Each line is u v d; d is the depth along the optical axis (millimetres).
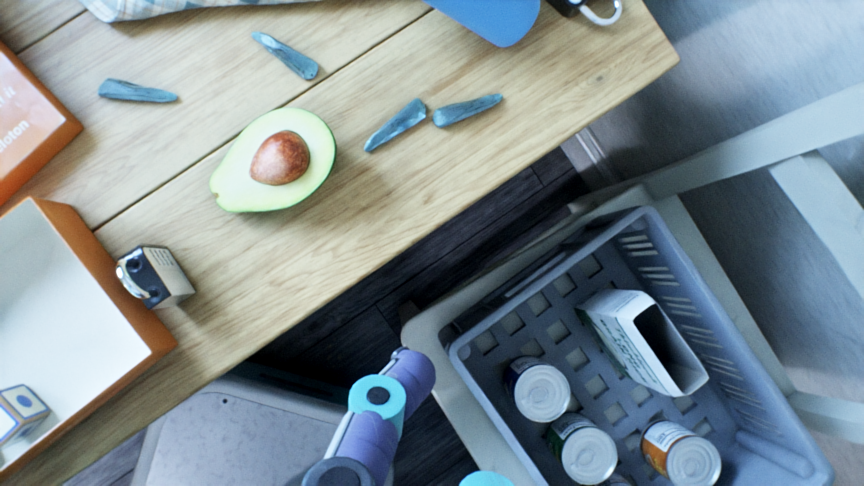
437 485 1184
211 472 919
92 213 441
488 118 462
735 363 635
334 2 457
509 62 464
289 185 417
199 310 444
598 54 469
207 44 450
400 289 1191
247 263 447
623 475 736
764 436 691
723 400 739
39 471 433
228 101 450
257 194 423
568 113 466
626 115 931
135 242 442
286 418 929
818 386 901
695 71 714
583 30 469
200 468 918
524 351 745
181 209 445
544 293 737
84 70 444
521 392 653
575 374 736
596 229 689
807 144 497
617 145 1023
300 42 455
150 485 913
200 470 918
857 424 643
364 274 453
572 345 737
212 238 446
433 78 460
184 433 918
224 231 447
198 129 448
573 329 738
